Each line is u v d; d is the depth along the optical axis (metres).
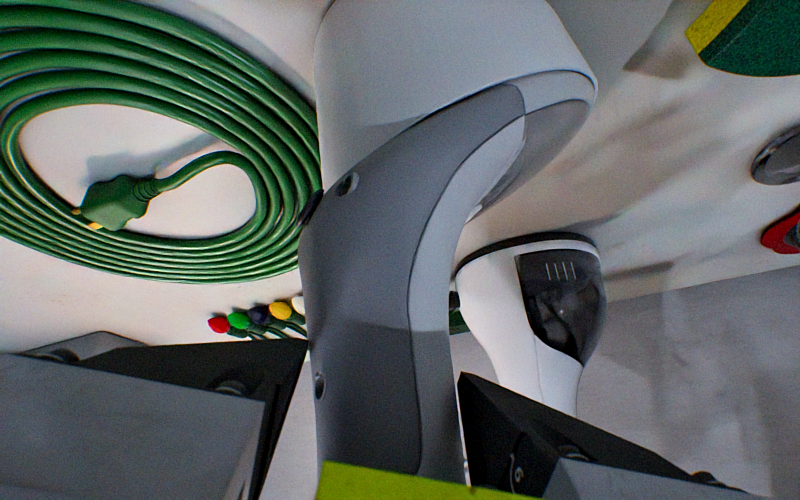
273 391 0.076
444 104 0.142
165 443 0.054
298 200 0.314
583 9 0.209
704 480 0.081
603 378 0.516
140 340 0.543
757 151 0.304
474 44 0.154
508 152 0.148
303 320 0.491
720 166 0.316
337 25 0.187
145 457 0.052
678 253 0.426
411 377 0.115
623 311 0.542
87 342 0.507
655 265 0.446
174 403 0.061
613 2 0.207
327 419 0.113
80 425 0.054
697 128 0.281
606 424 0.493
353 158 0.153
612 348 0.527
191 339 0.550
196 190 0.306
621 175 0.318
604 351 0.529
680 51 0.232
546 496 0.072
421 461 0.106
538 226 0.371
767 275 0.499
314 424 0.637
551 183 0.322
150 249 0.354
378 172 0.130
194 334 0.536
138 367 0.073
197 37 0.202
